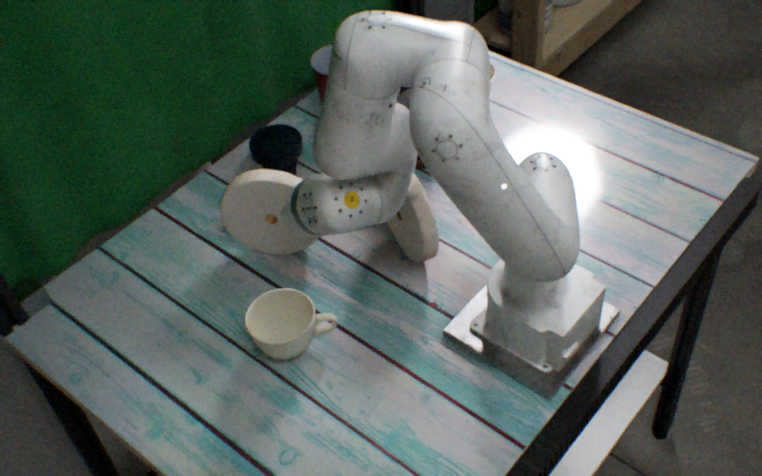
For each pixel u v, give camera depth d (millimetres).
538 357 1140
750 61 2940
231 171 1482
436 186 1426
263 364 1202
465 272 1294
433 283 1283
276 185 1236
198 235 1382
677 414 2040
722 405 2050
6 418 1584
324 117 958
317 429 1126
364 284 1290
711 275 1601
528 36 2537
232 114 1517
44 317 1285
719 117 2755
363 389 1164
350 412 1141
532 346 1133
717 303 2254
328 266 1319
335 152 967
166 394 1178
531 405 1131
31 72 1180
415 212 1204
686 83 2883
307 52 1574
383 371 1182
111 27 1244
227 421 1143
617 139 1478
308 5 1528
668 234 1322
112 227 1402
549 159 1011
